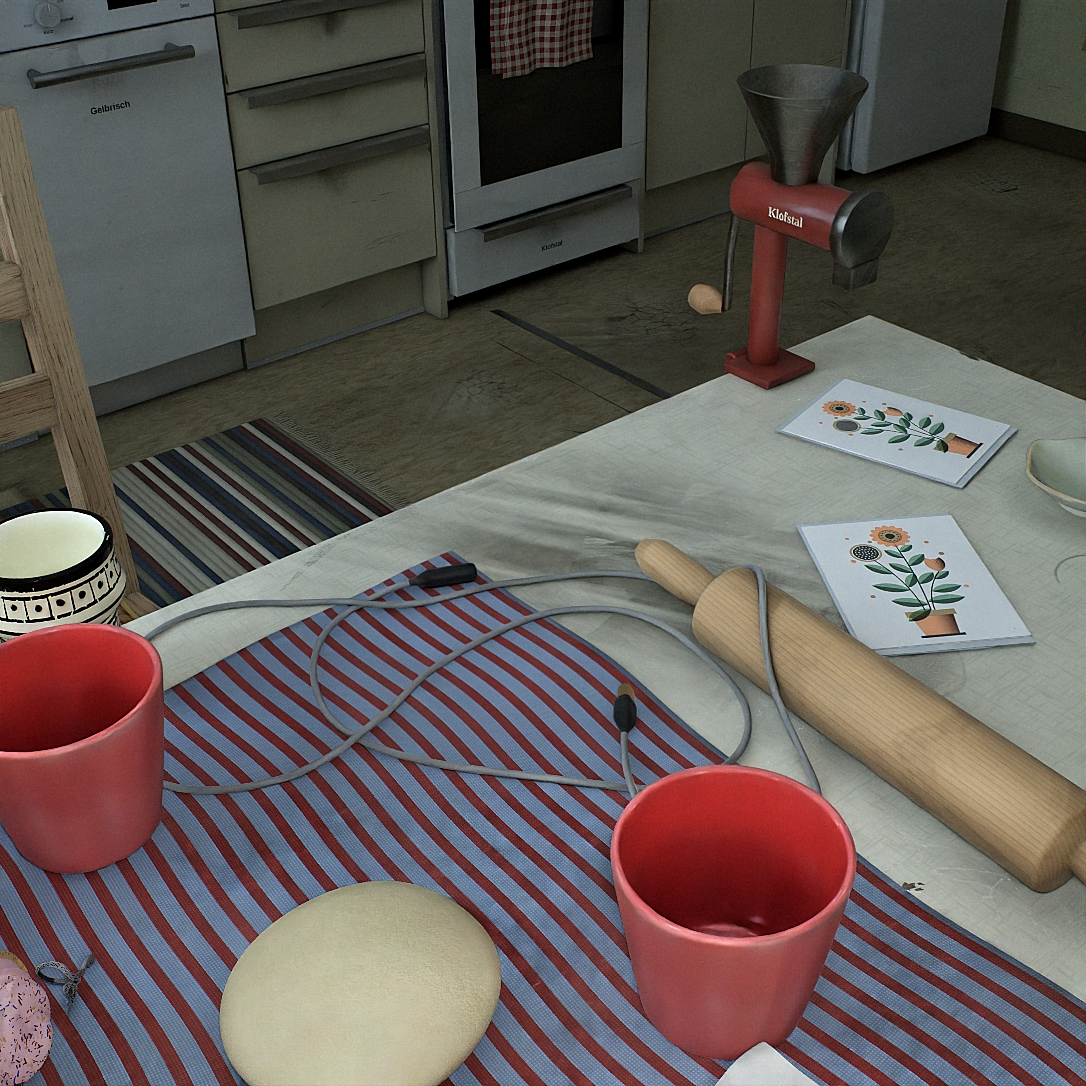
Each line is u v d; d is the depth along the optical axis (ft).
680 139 11.183
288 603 3.084
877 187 12.655
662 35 10.610
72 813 2.319
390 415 9.159
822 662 2.631
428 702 2.810
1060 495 3.260
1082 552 3.226
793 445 3.659
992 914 2.335
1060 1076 2.068
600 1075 2.085
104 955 2.285
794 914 2.203
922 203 12.299
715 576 3.055
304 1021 2.012
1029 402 3.839
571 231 10.766
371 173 9.479
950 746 2.426
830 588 3.107
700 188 11.870
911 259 11.238
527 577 3.148
